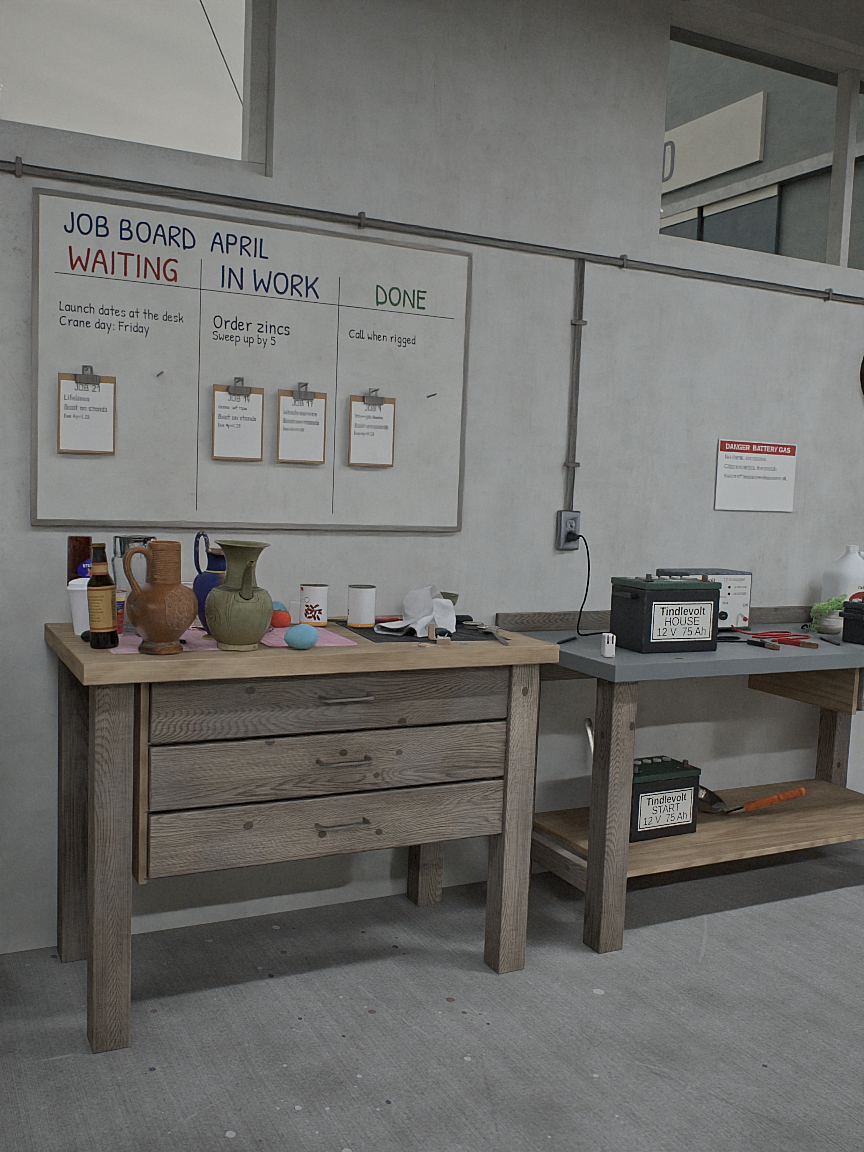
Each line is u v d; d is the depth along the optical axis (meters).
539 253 3.248
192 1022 2.438
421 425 3.108
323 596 2.803
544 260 3.258
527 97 3.176
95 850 2.243
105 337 2.689
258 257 2.843
